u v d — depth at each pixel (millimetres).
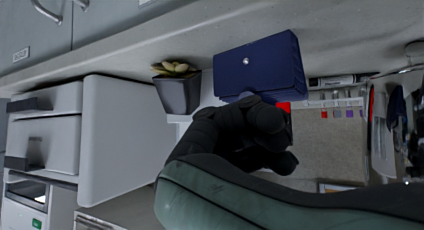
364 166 249
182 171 72
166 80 262
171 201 68
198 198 61
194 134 111
